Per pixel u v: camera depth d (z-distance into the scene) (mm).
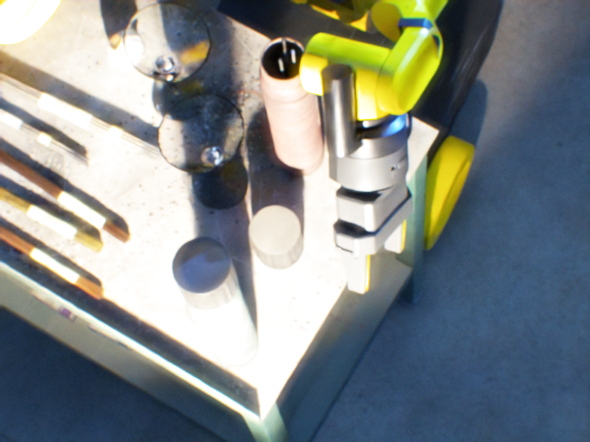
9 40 2260
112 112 2240
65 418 2941
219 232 2182
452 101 2884
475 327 2940
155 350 2141
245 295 2155
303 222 2178
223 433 2672
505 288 2957
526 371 2911
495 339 2931
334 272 2156
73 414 2942
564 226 2982
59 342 2981
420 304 2958
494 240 2983
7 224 2204
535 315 2939
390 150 1815
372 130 1801
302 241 2135
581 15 3097
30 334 2989
